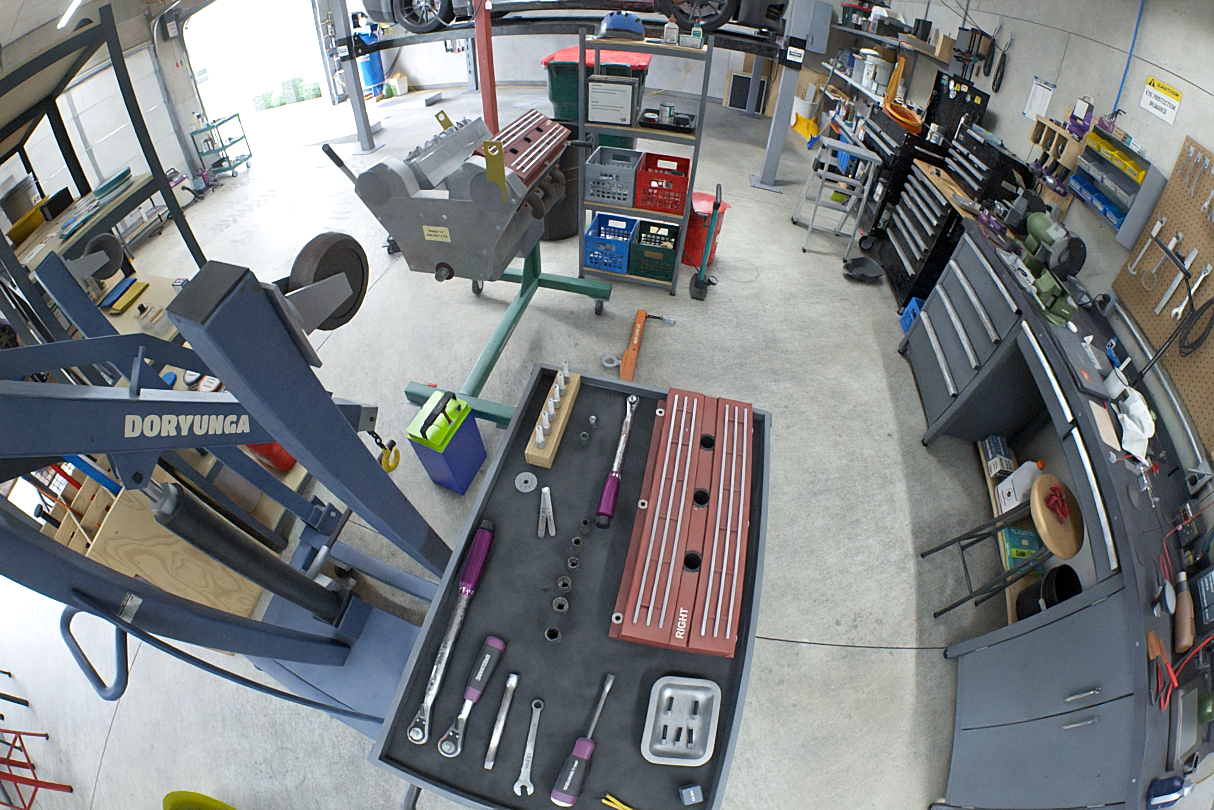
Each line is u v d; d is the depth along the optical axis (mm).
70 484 701
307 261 335
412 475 1658
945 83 2066
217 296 231
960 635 1109
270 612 1071
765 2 2616
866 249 2830
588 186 2037
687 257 2465
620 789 415
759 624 1272
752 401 1904
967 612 1164
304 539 1254
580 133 1820
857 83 3352
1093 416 691
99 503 695
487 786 414
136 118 541
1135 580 369
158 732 779
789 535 1482
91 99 2165
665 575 577
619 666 537
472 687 496
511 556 649
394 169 1079
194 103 3754
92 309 501
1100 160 845
